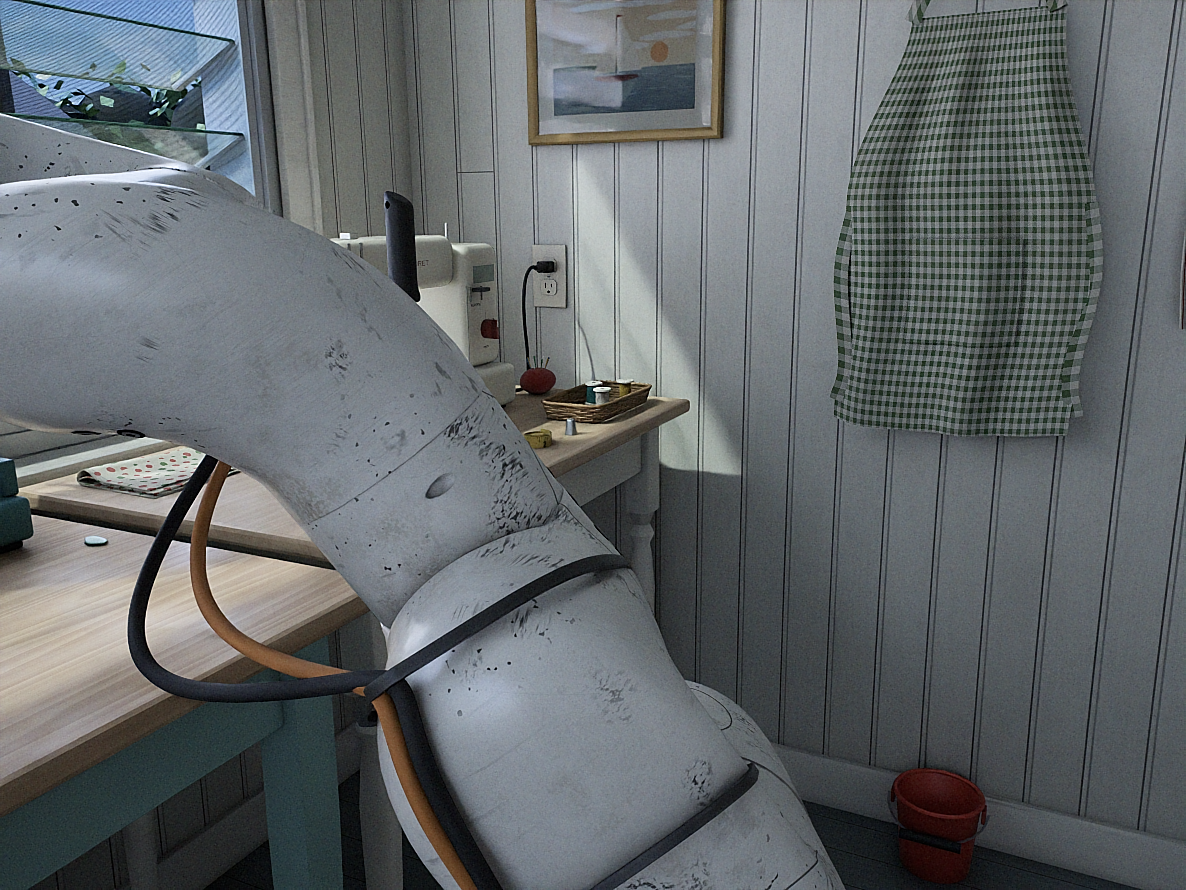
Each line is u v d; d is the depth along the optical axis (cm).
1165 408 146.4
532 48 176.1
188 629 78.7
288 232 31.6
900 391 157.6
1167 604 151.9
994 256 146.5
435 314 155.7
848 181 159.0
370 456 32.8
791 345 168.6
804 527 174.4
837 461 169.3
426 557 33.9
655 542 188.1
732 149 166.0
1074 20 141.3
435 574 33.5
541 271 182.2
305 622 79.9
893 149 150.3
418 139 192.2
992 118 143.9
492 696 27.6
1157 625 153.1
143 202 29.5
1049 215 142.5
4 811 58.5
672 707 28.8
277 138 162.3
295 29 161.8
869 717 176.7
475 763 27.7
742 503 178.6
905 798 169.5
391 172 189.1
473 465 34.2
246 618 80.6
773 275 167.4
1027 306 147.6
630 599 31.9
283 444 32.4
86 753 62.9
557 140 177.4
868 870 165.0
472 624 27.9
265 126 160.6
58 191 29.2
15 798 59.0
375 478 33.0
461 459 34.0
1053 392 147.6
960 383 151.8
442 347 35.0
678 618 189.4
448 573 32.7
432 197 193.6
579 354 186.7
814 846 34.4
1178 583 150.6
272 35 158.4
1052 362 146.7
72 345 29.4
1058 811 165.5
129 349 29.6
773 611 180.5
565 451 133.7
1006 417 152.0
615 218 177.8
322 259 32.0
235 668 73.3
